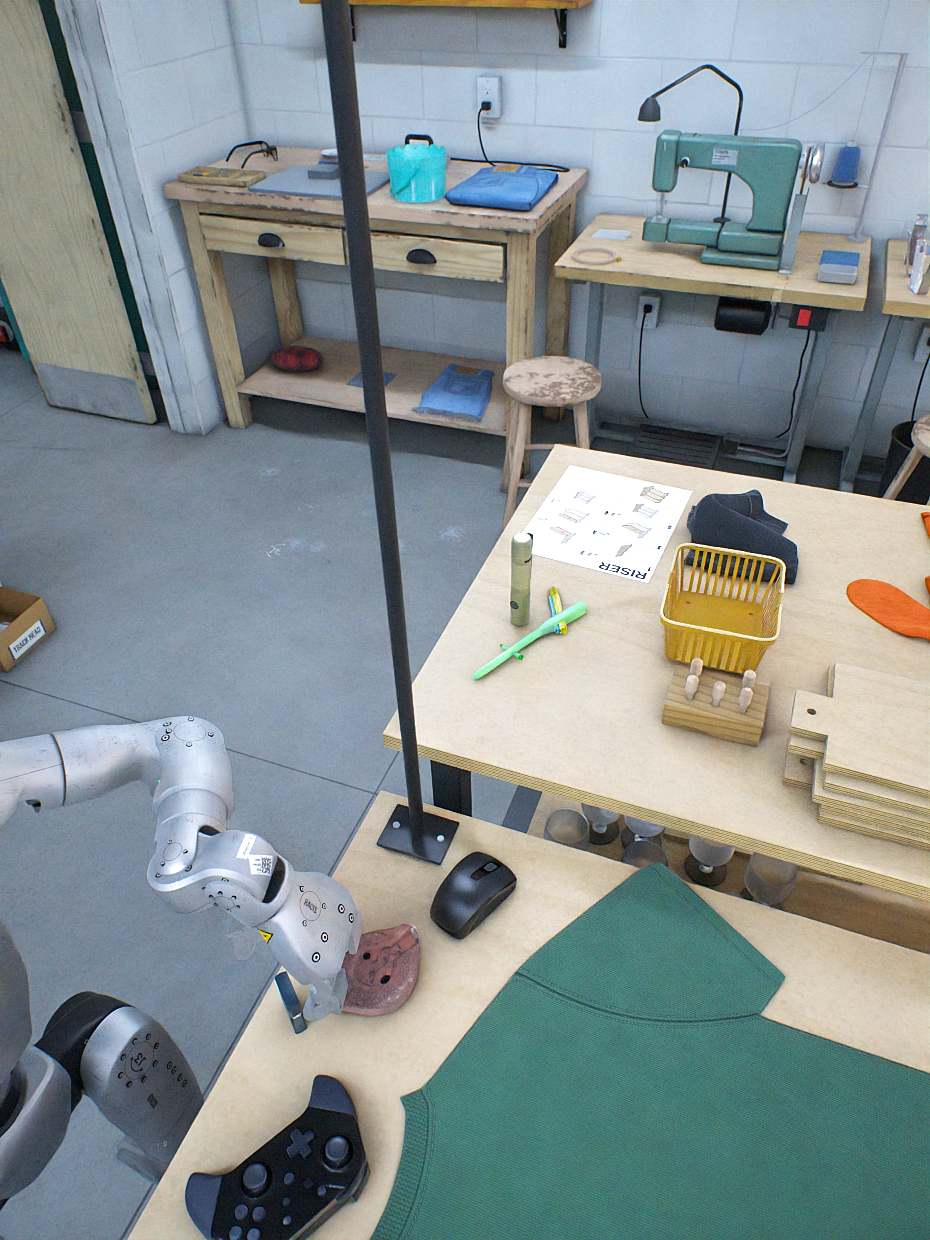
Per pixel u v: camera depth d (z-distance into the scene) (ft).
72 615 8.525
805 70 8.385
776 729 3.316
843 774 2.940
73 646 8.178
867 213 8.941
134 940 5.894
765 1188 2.381
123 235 9.739
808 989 2.814
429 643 8.106
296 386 10.933
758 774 3.154
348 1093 2.603
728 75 8.631
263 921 2.322
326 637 8.200
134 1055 3.139
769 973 2.837
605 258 8.712
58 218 9.919
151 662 7.988
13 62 8.910
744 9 8.260
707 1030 2.707
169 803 2.480
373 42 9.610
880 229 8.988
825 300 7.915
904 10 7.853
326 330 12.150
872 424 10.259
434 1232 2.323
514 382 8.546
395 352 11.648
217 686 7.732
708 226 8.484
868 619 3.787
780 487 4.603
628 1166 2.428
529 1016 2.752
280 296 11.651
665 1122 2.511
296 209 9.045
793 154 7.818
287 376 11.157
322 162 9.925
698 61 8.647
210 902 2.340
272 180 9.342
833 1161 2.427
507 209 8.494
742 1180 2.396
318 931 2.408
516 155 9.811
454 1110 2.547
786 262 8.296
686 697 3.294
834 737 3.023
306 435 11.175
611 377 11.066
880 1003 2.775
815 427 10.525
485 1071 2.628
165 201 9.662
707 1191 2.378
